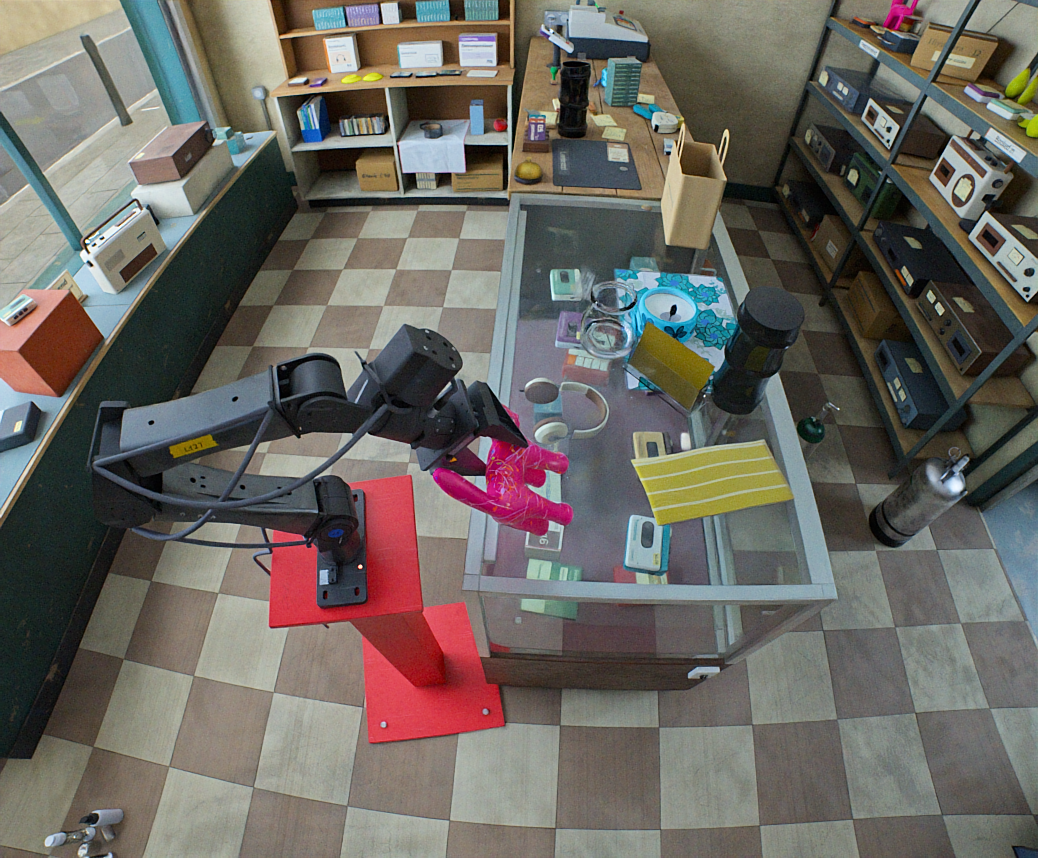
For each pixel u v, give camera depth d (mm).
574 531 1345
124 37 7617
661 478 878
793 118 2752
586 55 2256
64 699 1439
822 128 2624
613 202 1429
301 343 2434
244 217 2584
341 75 2623
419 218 3063
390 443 2085
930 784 1278
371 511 820
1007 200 1662
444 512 1902
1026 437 1591
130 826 1235
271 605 725
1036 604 1588
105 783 1298
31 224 3399
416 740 1438
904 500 1619
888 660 1518
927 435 1718
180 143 2075
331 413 506
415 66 2640
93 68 6361
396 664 1244
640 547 1038
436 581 1745
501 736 1447
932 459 1543
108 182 3729
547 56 2290
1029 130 1293
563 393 1619
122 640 1577
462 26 2524
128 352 1826
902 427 1935
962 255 1521
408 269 2756
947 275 1833
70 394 1546
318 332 2476
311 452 2061
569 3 2396
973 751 1320
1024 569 1674
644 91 1994
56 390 1514
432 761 1402
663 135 1710
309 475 474
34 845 1192
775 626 957
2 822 1221
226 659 1564
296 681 1533
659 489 866
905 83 2197
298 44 2602
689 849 1233
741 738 1413
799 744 1386
